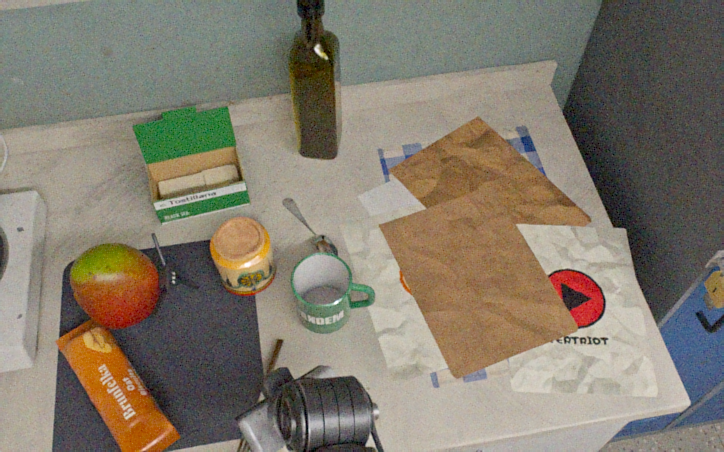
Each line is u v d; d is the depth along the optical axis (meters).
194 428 0.897
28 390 0.929
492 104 1.207
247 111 1.154
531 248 1.044
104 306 0.887
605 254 1.043
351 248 1.047
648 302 1.100
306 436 0.585
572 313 0.989
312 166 1.133
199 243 1.048
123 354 0.903
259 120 1.177
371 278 1.020
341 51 1.101
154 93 1.106
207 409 0.911
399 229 1.062
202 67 1.079
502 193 1.101
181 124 1.023
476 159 1.138
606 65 1.124
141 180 1.117
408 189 1.104
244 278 0.956
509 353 0.954
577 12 1.120
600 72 1.147
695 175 0.925
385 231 1.060
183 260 1.032
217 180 1.080
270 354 0.957
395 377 0.937
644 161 1.049
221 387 0.927
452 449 0.898
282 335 0.972
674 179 0.976
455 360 0.949
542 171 1.127
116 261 0.883
